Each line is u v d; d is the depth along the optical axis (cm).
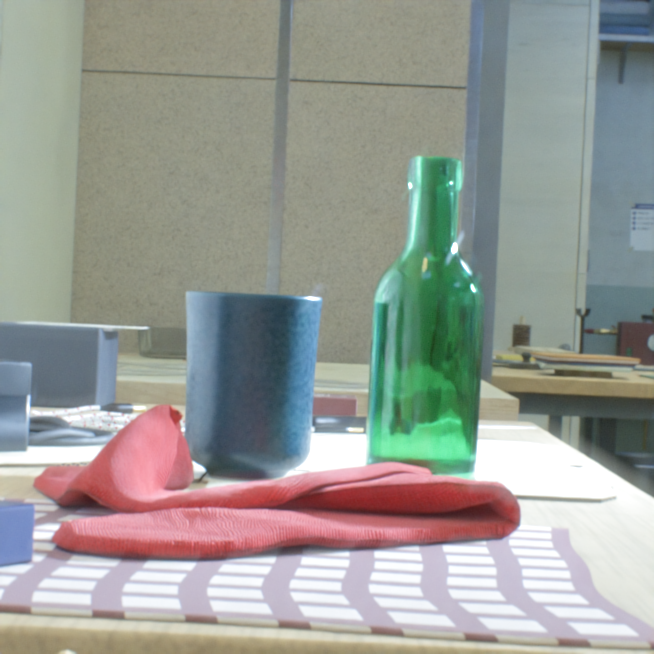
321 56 278.3
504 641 54.9
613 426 433.1
